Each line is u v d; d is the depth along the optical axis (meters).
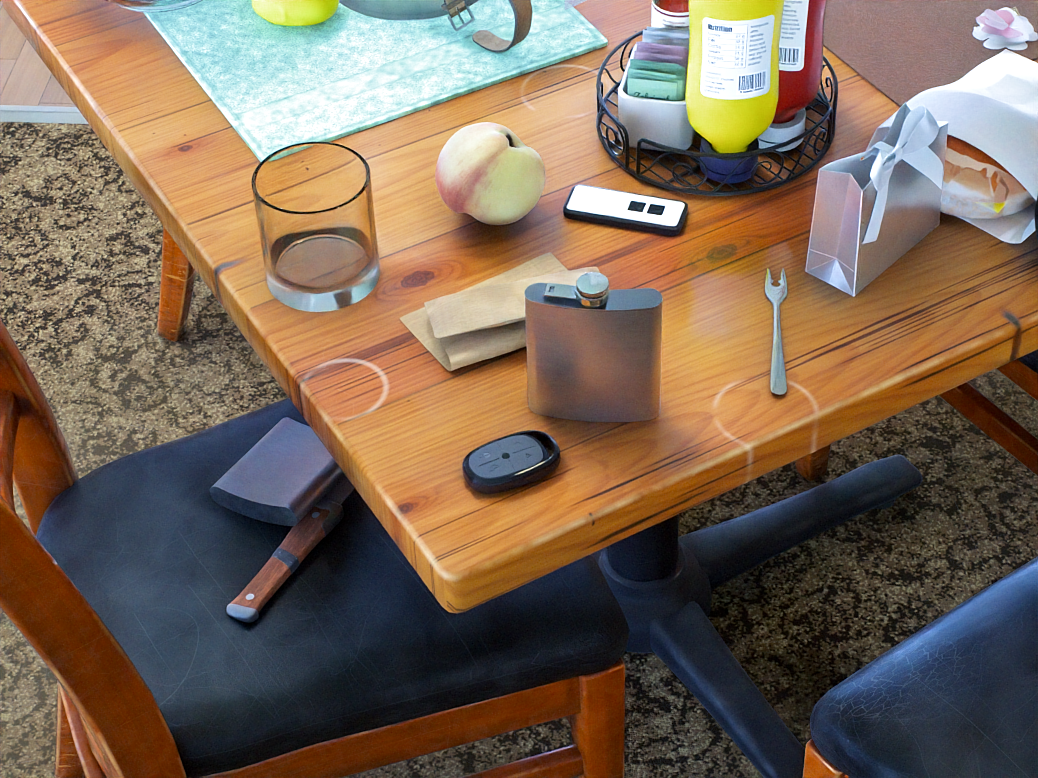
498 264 1.597
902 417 2.534
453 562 1.372
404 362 1.518
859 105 1.735
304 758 1.684
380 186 1.674
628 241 1.613
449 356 1.503
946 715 1.613
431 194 1.664
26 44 3.196
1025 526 2.396
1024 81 1.732
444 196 1.599
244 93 1.768
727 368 1.503
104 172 2.948
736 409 1.471
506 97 1.759
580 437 1.455
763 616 2.309
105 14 1.872
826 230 1.544
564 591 1.721
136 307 2.730
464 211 1.601
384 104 1.750
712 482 1.446
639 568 2.216
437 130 1.727
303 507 1.750
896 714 1.617
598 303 1.389
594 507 1.405
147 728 1.564
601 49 1.807
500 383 1.498
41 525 1.815
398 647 1.683
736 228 1.620
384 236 1.626
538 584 1.725
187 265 2.572
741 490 2.452
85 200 2.902
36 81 3.122
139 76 1.798
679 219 1.619
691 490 1.439
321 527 1.759
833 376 1.493
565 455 1.443
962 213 1.609
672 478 1.424
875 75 1.762
